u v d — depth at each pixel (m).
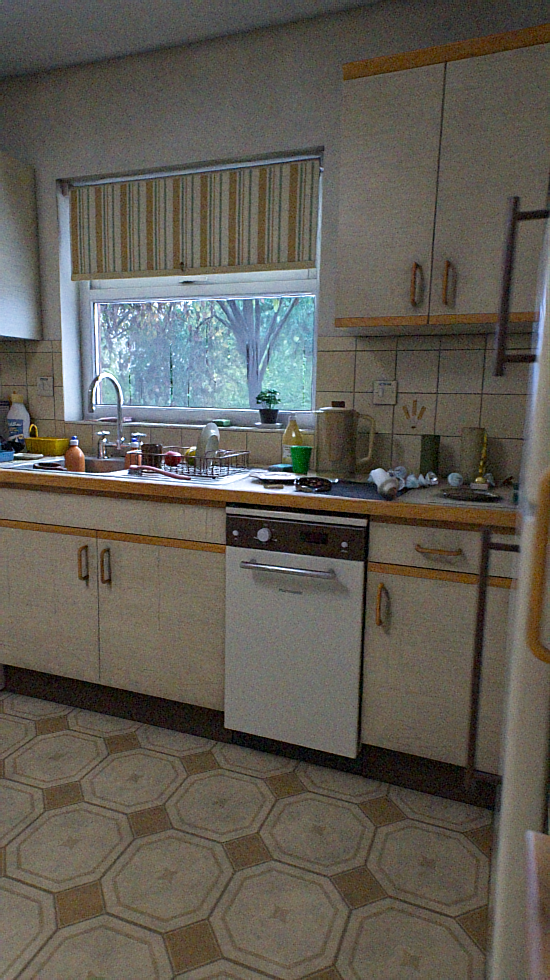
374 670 1.859
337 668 1.881
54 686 2.412
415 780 1.924
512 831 0.747
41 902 1.498
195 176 2.510
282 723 1.976
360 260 1.962
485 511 1.641
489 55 1.761
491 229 1.815
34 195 2.733
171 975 1.321
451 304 1.882
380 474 1.807
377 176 1.910
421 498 1.806
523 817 0.740
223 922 1.447
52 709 2.372
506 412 2.159
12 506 2.287
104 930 1.424
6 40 2.426
